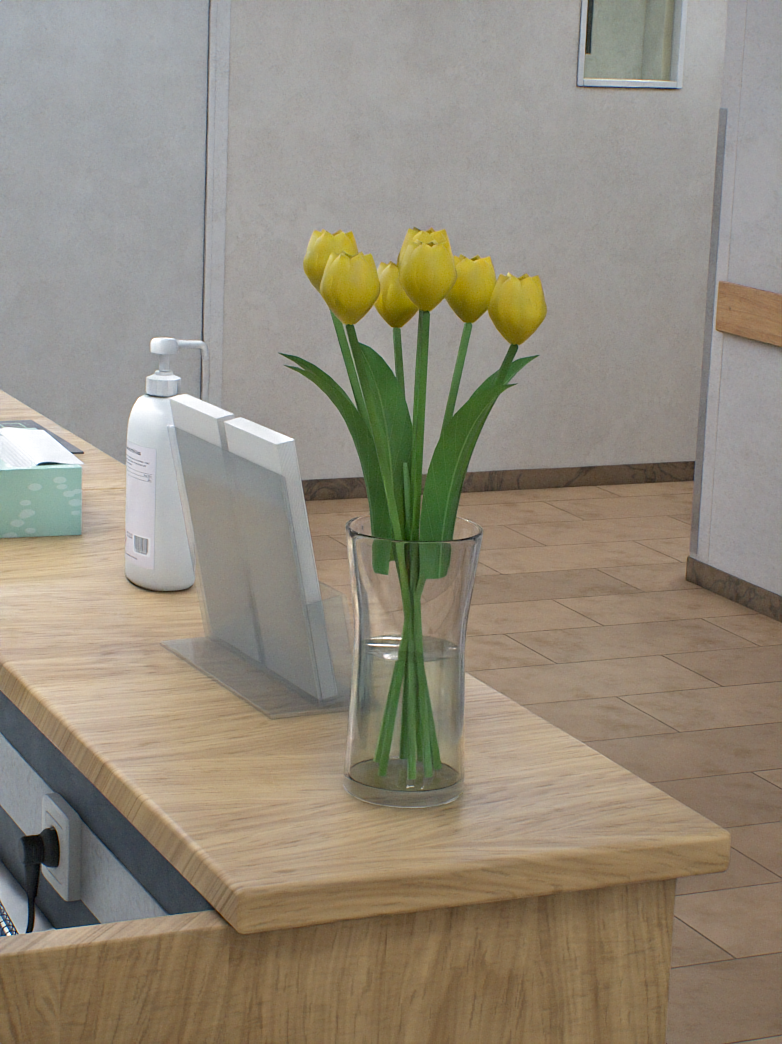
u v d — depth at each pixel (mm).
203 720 1864
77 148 7388
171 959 1528
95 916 2211
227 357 7726
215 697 1926
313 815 1660
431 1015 1617
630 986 1678
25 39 7254
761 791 5185
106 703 1898
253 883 1530
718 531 6896
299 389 7852
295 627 1902
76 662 2009
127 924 1535
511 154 7987
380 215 7840
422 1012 1613
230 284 7679
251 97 7577
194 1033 1546
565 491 8258
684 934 4372
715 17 8191
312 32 7615
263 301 7737
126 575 2283
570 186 8101
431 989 1612
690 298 8382
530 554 7302
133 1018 1526
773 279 6575
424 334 1620
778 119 6514
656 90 8158
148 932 1524
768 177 6572
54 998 1501
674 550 7434
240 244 7664
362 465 1662
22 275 7401
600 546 7447
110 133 7420
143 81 7429
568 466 8324
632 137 8158
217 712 1886
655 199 8244
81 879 2246
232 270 7671
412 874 1565
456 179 7924
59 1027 1506
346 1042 1594
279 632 1937
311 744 1816
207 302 7653
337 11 7634
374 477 1652
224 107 7542
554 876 1609
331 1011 1584
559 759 1804
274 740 1822
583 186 8121
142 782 1715
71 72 7331
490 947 1624
